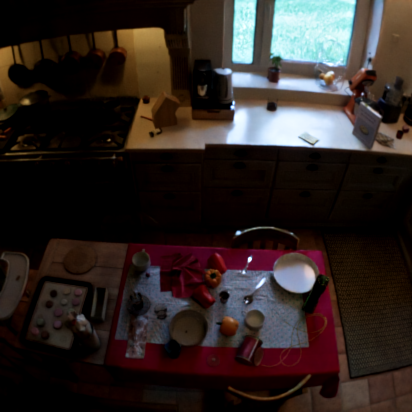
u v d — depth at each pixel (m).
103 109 2.694
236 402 1.307
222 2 2.219
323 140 2.397
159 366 1.454
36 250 2.823
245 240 1.960
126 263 1.852
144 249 1.856
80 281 1.746
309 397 1.968
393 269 2.649
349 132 2.485
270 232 1.950
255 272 1.810
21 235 2.936
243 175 2.589
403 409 1.766
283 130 2.474
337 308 2.438
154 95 2.809
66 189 2.583
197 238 2.930
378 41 2.320
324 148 2.342
